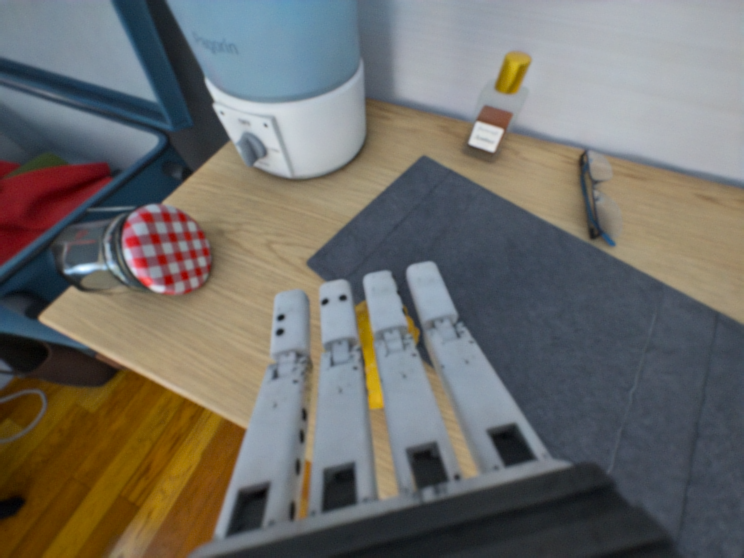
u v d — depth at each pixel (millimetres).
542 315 221
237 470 62
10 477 759
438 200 281
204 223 265
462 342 86
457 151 324
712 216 278
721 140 289
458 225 266
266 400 78
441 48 316
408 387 74
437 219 269
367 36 335
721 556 152
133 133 446
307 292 230
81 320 216
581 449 176
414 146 327
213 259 245
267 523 52
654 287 235
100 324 214
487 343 209
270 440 67
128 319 217
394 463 60
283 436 68
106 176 606
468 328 215
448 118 356
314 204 279
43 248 323
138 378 890
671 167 327
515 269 242
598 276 239
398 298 104
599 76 283
